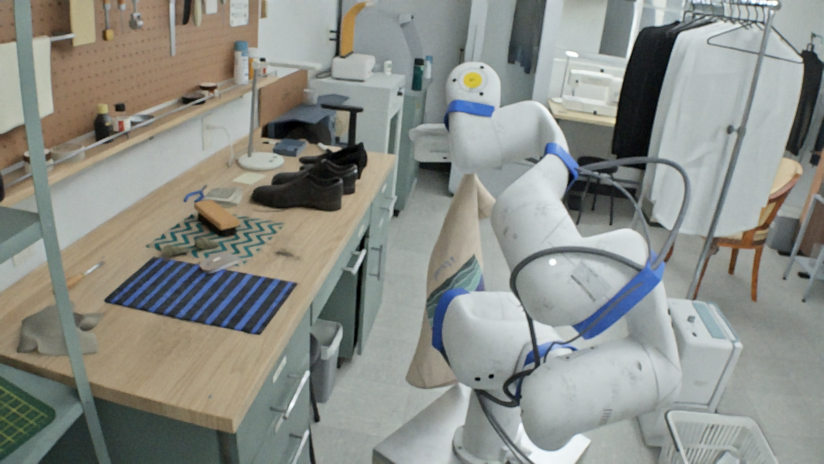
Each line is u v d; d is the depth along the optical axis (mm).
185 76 1766
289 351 1241
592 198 4681
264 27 2387
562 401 534
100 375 984
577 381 538
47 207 781
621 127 2756
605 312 529
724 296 3269
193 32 1761
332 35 3443
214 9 1779
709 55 1956
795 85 1961
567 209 4379
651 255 538
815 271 3182
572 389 536
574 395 533
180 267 1373
